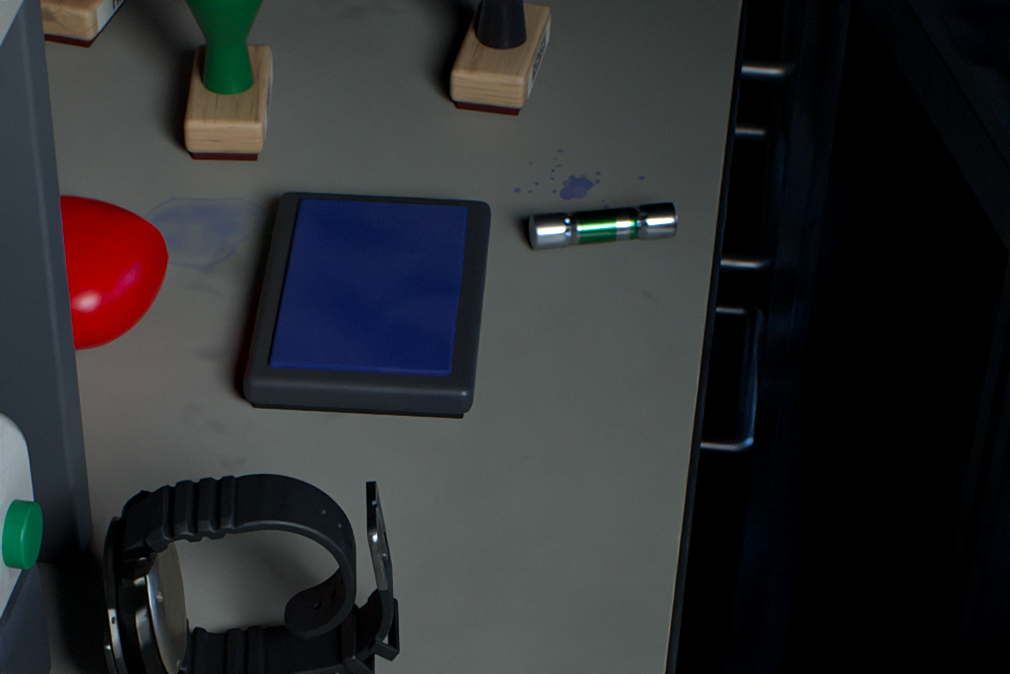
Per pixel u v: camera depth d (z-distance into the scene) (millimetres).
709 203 1003
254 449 894
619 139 1035
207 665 810
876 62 2850
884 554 2265
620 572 849
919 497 2320
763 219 1420
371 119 1044
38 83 735
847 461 2356
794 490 1703
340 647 806
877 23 1353
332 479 883
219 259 974
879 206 2649
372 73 1069
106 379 921
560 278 967
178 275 967
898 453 2364
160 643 774
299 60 1076
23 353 793
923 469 2348
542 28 1063
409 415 906
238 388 918
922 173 2693
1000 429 1241
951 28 1252
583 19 1101
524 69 1039
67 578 846
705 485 2330
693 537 2279
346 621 809
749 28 2900
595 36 1092
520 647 824
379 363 902
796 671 2159
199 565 851
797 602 2219
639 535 863
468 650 822
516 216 996
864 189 2671
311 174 1016
